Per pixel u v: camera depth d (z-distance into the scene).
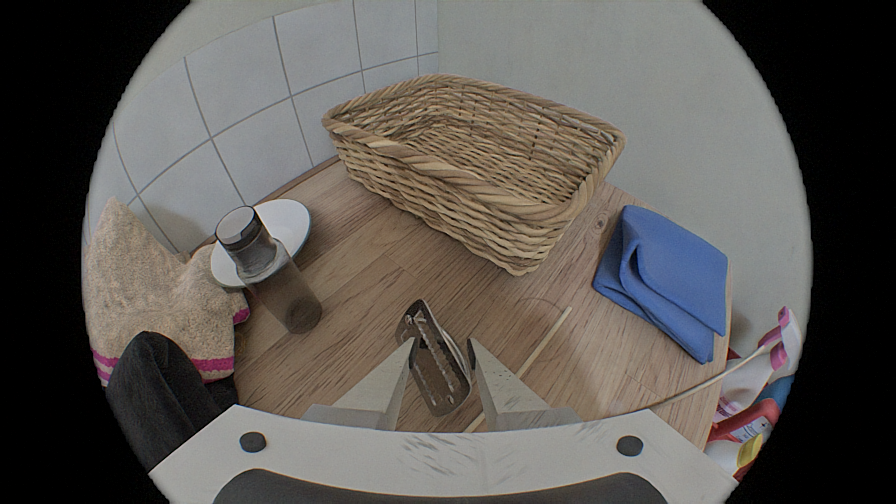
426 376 0.173
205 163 0.213
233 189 0.256
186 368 0.119
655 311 0.173
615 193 0.296
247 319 0.195
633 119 0.257
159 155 0.163
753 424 0.176
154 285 0.155
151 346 0.098
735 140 0.174
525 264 0.197
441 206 0.212
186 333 0.135
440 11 0.313
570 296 0.209
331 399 0.161
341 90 0.296
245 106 0.217
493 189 0.156
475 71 0.355
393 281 0.220
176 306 0.158
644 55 0.199
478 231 0.200
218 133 0.209
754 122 0.139
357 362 0.178
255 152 0.256
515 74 0.321
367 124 0.298
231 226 0.121
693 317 0.171
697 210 0.258
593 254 0.236
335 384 0.168
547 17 0.239
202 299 0.158
